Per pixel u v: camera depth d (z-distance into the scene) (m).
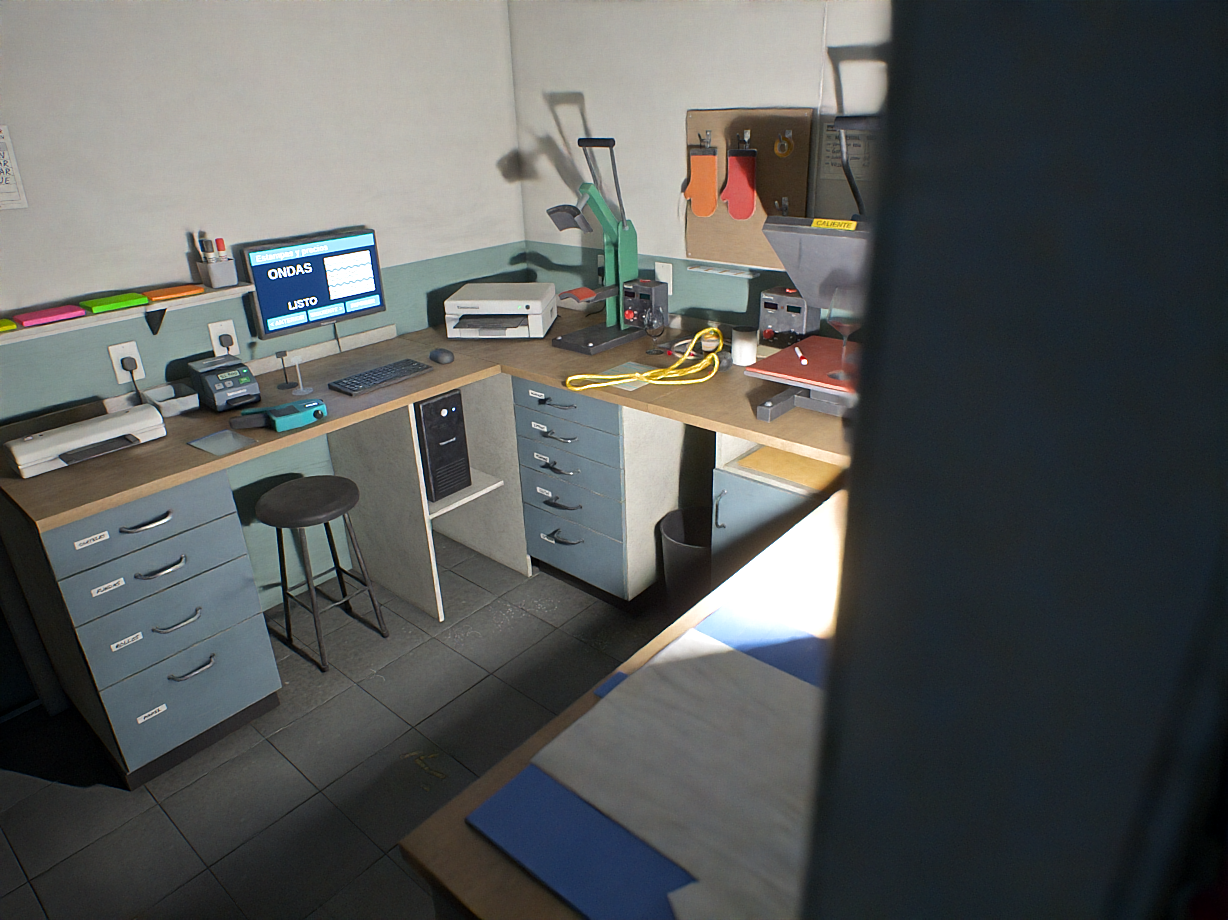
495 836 0.918
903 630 0.276
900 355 0.245
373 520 2.825
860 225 1.824
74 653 1.934
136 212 2.217
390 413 2.506
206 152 2.320
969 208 0.218
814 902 0.354
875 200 0.234
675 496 2.739
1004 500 0.238
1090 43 0.188
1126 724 0.235
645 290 2.719
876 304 0.245
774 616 1.305
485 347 2.803
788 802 0.945
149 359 2.337
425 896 1.784
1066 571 0.232
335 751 2.200
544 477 2.726
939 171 0.220
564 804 0.958
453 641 2.640
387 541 2.807
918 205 0.226
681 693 1.126
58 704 2.357
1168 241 0.190
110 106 2.107
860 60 2.228
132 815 2.010
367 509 2.828
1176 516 0.208
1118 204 0.194
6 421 2.097
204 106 2.285
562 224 2.603
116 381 2.282
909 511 0.260
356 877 1.836
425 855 0.905
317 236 2.648
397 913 1.747
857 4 2.184
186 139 2.270
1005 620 0.250
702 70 2.560
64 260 2.112
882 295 0.243
